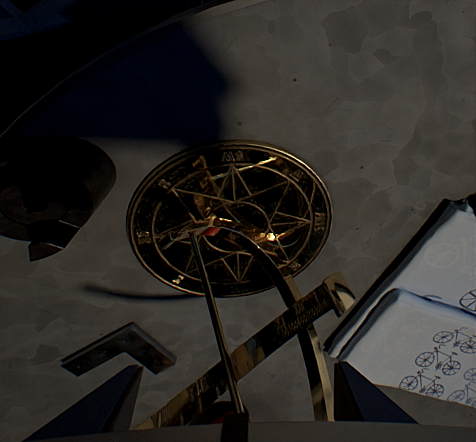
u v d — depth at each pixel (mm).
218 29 162
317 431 56
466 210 224
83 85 167
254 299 250
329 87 183
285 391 301
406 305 245
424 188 224
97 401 90
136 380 99
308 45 171
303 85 181
